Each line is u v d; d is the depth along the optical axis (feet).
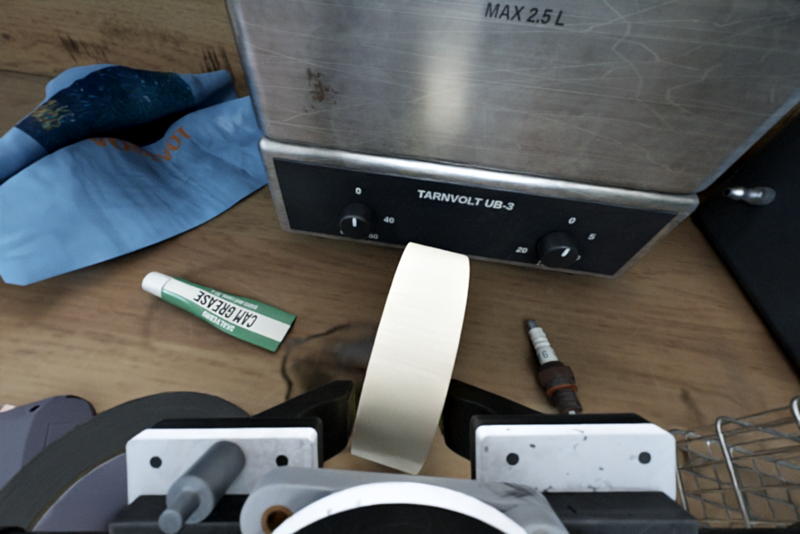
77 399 0.613
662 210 0.670
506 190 0.682
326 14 0.485
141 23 1.254
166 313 0.779
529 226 0.749
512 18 0.456
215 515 0.215
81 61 1.407
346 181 0.722
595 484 0.230
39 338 0.722
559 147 0.596
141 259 0.875
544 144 0.595
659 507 0.214
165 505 0.225
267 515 0.175
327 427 0.388
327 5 0.476
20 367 0.681
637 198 0.660
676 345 0.808
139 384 0.674
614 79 0.499
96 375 0.680
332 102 0.590
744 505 0.473
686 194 0.642
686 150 0.568
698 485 0.581
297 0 0.477
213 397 0.510
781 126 1.221
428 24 0.477
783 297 0.816
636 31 0.450
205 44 1.281
